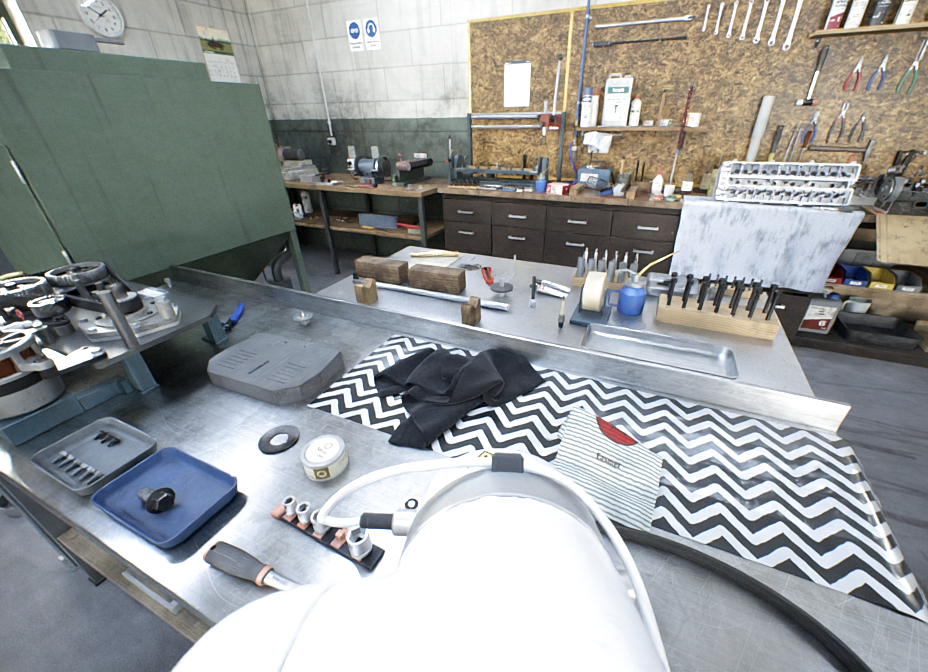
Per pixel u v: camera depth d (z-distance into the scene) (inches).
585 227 106.68
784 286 92.76
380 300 49.50
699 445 26.77
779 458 25.67
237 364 33.58
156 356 37.89
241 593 18.91
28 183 43.99
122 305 33.43
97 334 32.03
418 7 120.06
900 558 20.02
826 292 96.02
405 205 155.11
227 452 26.89
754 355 37.21
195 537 21.47
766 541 20.77
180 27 127.00
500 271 57.94
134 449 27.05
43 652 45.10
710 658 16.40
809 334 98.94
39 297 34.89
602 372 33.37
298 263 79.32
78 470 25.18
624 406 30.42
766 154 101.43
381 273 53.99
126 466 25.06
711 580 19.12
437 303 48.47
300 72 147.07
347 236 175.37
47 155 44.39
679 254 98.24
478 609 3.18
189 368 35.99
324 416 29.97
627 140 112.80
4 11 98.01
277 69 150.53
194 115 57.07
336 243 180.13
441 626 3.07
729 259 94.70
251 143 65.58
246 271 72.63
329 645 3.08
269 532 21.67
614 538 5.18
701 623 17.53
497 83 120.01
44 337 31.58
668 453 26.16
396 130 141.90
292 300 46.45
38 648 45.45
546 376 34.03
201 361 36.99
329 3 130.68
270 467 25.68
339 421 29.45
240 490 24.14
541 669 2.64
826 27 84.63
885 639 16.90
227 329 42.50
